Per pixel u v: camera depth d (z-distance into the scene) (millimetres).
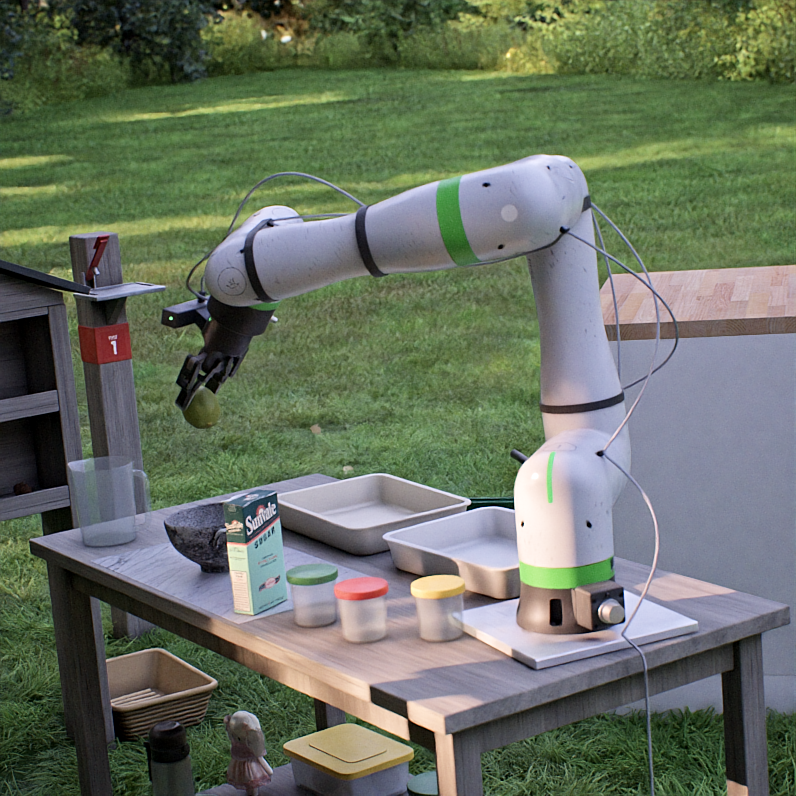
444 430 7692
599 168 17523
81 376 9537
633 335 4414
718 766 4205
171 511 3770
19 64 42235
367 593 2879
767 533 4446
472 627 2892
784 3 29478
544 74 36832
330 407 8336
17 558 6387
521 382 8432
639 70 34429
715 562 4483
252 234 2902
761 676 2945
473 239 2762
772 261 11446
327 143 23401
